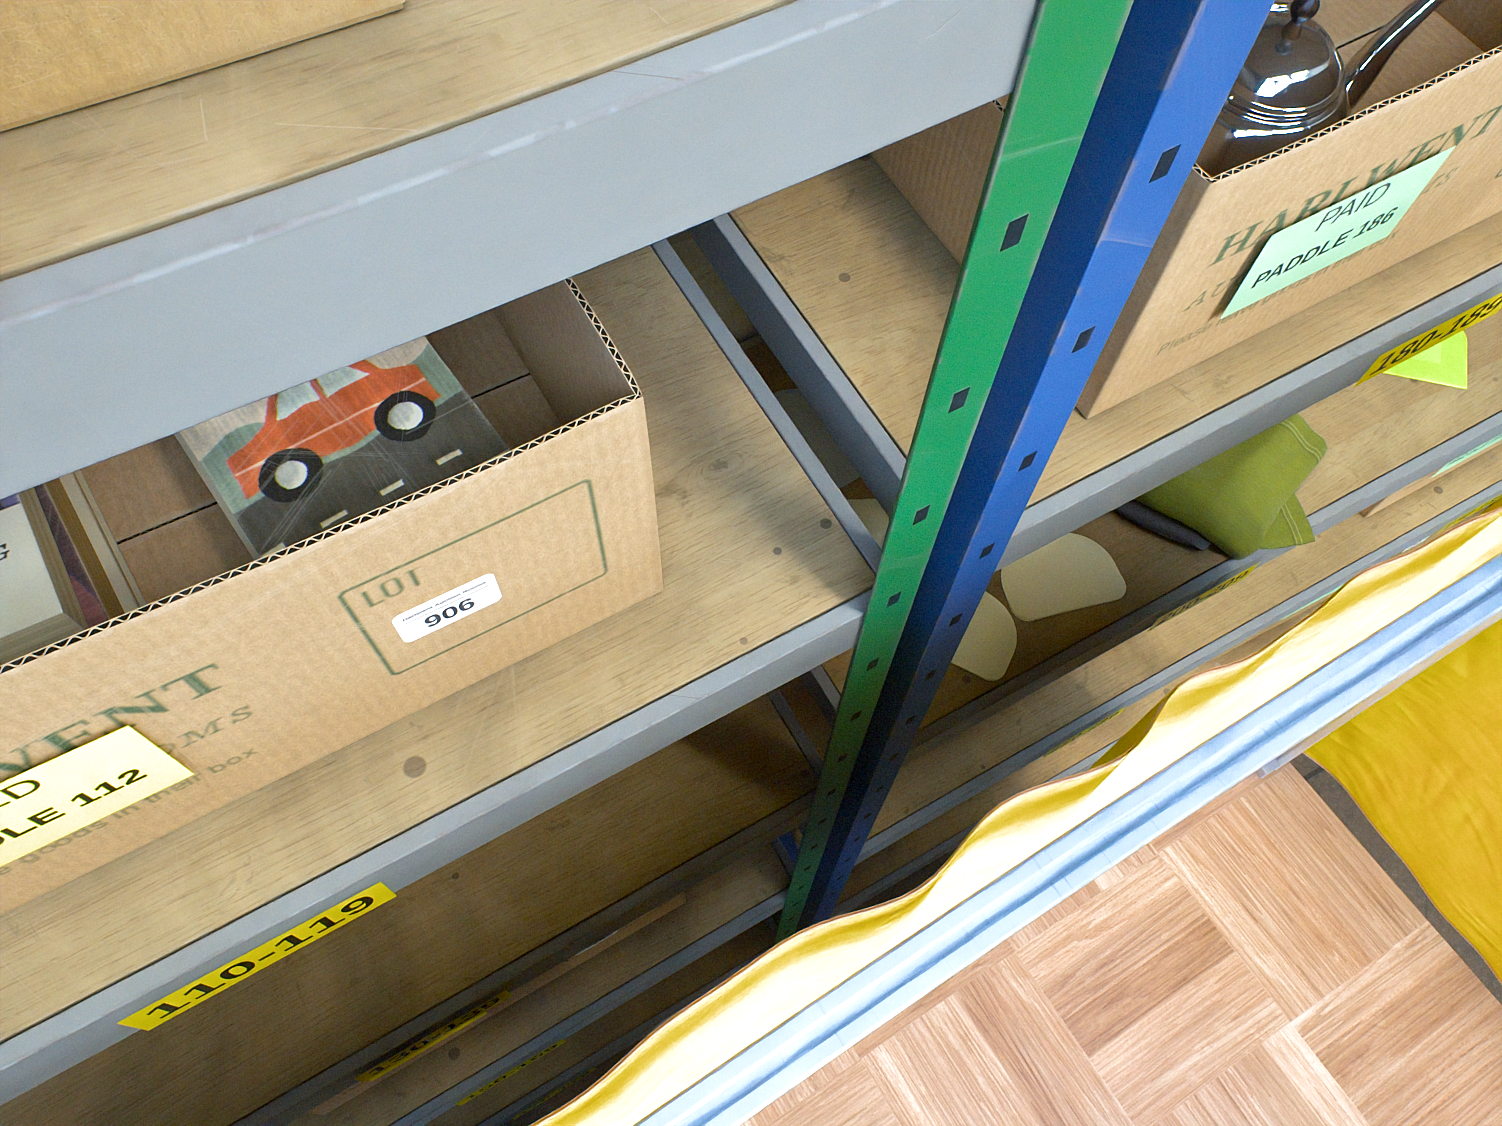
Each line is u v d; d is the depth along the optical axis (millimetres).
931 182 787
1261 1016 1152
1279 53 703
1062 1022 1142
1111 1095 1116
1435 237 807
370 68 279
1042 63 344
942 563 718
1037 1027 1139
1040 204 407
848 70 308
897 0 298
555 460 511
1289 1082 1127
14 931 593
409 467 642
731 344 768
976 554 693
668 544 700
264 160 265
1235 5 372
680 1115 424
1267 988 1164
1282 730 497
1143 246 475
